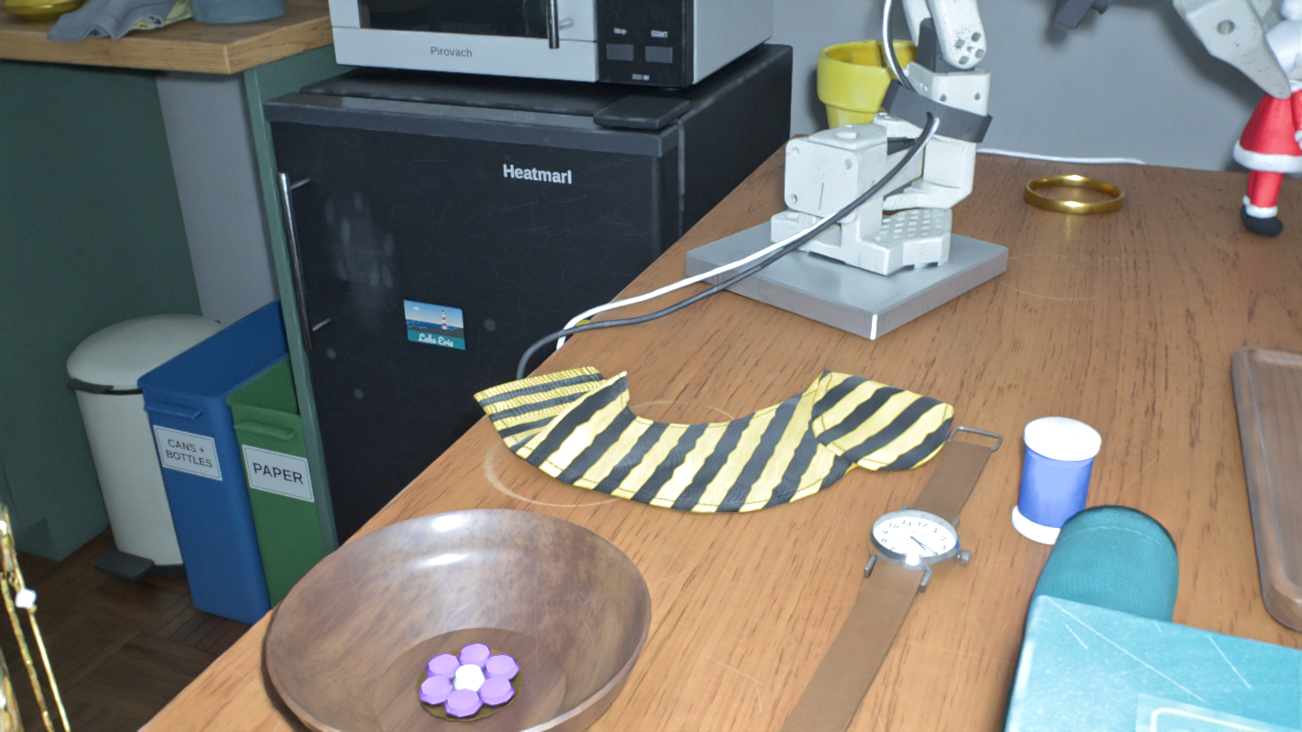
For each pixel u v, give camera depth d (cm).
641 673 38.9
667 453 51.5
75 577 188.5
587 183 115.1
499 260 123.0
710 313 66.1
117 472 180.0
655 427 53.6
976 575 43.5
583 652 38.4
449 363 131.6
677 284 66.1
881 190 66.8
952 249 69.9
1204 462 50.5
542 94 125.4
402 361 134.2
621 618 38.1
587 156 113.9
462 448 52.7
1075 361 59.7
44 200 179.0
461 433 135.3
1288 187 85.5
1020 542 45.3
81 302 188.7
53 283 183.0
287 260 139.5
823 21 152.2
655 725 36.7
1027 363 59.6
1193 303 66.2
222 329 179.0
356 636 38.7
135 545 186.2
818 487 48.9
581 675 37.5
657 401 56.5
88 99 183.8
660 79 120.9
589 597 39.7
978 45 65.0
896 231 68.1
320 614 38.2
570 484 49.8
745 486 49.0
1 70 168.4
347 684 37.1
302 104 124.6
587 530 40.3
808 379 58.4
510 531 41.5
